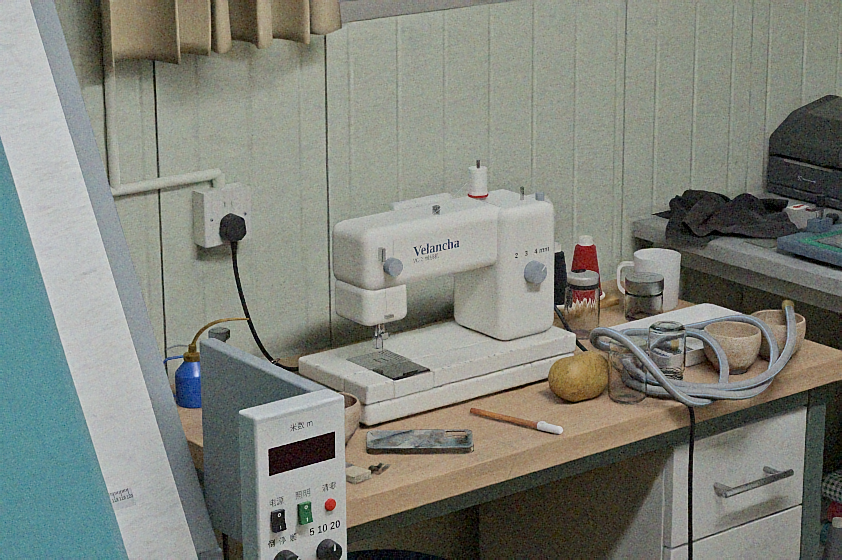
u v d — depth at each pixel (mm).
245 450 2337
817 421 3404
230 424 2551
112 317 2619
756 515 3365
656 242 3749
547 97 3622
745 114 3934
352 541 2858
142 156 3152
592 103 3689
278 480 2348
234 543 3417
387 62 3394
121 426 2584
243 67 3227
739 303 4038
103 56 3066
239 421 2336
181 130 3183
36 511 2491
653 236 3752
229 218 3209
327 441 2378
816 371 3328
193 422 3084
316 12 3179
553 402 3158
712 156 3904
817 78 4035
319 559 2409
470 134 3534
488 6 3498
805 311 4162
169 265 3223
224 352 2534
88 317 2602
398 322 3528
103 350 2600
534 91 3602
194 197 3217
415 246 3076
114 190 3115
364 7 3339
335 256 3089
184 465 2629
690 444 3159
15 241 2575
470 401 3164
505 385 3187
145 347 2646
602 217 3765
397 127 3437
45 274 2587
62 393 2552
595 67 3675
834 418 4291
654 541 3282
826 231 3591
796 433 3381
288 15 3136
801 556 3458
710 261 3698
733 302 4027
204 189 3222
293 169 3326
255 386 2490
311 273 3393
